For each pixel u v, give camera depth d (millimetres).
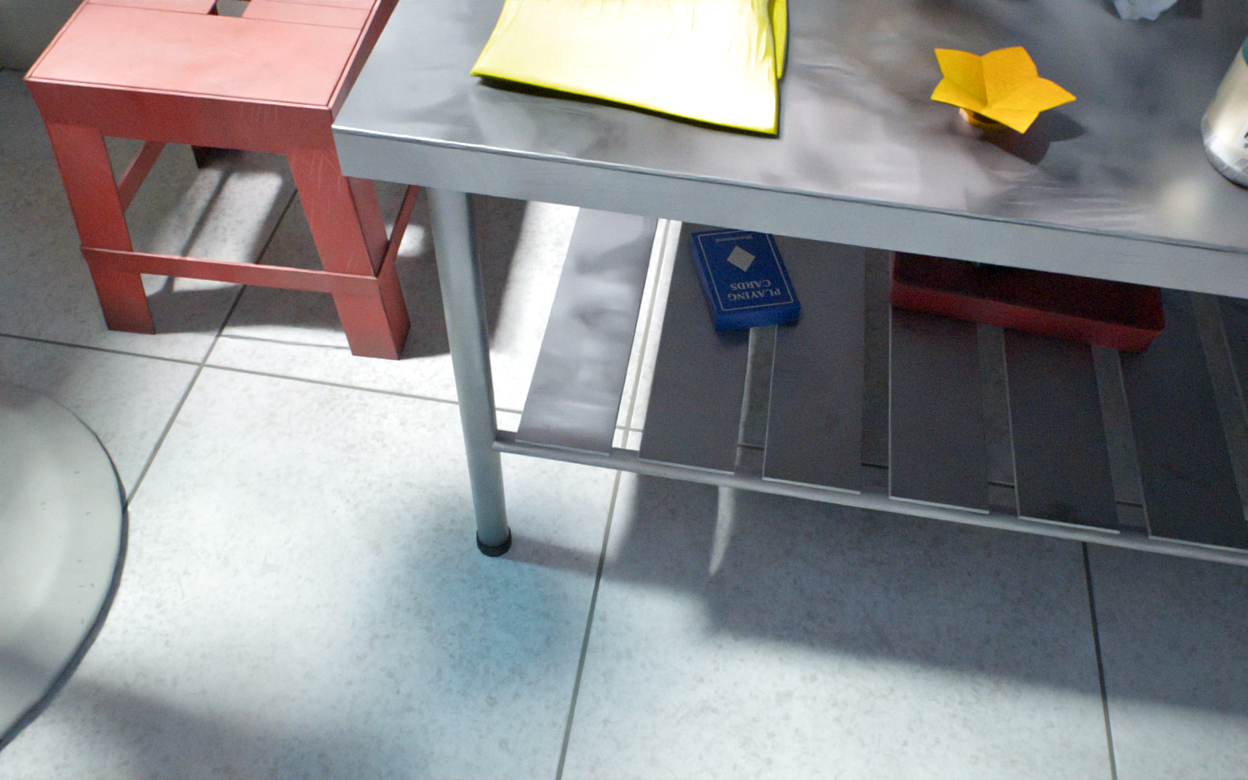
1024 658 820
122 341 984
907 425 756
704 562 862
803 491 726
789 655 814
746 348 796
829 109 516
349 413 943
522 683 792
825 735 776
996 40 559
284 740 758
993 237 482
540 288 1048
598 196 501
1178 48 561
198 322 1003
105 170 854
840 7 573
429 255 1071
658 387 769
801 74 533
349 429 932
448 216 566
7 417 886
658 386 769
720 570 858
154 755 748
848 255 863
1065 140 508
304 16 859
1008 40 560
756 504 899
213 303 1019
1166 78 544
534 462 917
